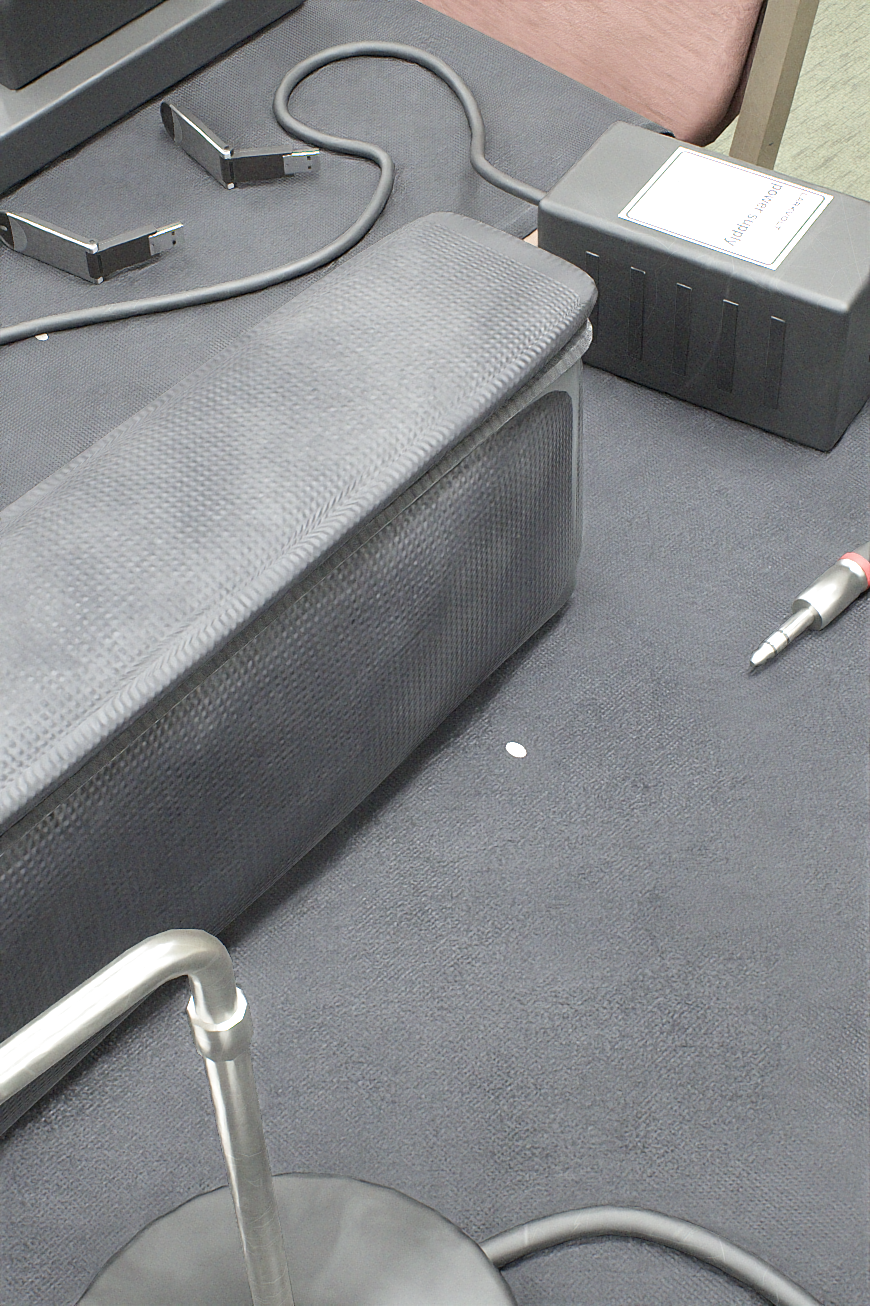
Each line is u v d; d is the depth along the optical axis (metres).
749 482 0.827
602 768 0.740
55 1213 0.639
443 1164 0.645
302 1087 0.663
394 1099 0.660
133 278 0.920
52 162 0.975
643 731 0.750
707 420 0.850
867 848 0.715
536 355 0.675
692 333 0.830
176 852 0.637
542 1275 0.621
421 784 0.738
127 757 0.603
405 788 0.737
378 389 0.660
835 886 0.705
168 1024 0.679
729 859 0.714
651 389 0.863
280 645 0.633
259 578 0.615
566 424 0.715
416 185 0.956
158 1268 0.609
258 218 0.944
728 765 0.739
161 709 0.603
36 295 0.915
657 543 0.808
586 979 0.685
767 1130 0.649
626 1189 0.638
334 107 0.996
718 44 1.222
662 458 0.837
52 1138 0.655
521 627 0.749
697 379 0.844
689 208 0.823
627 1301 0.615
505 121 0.984
